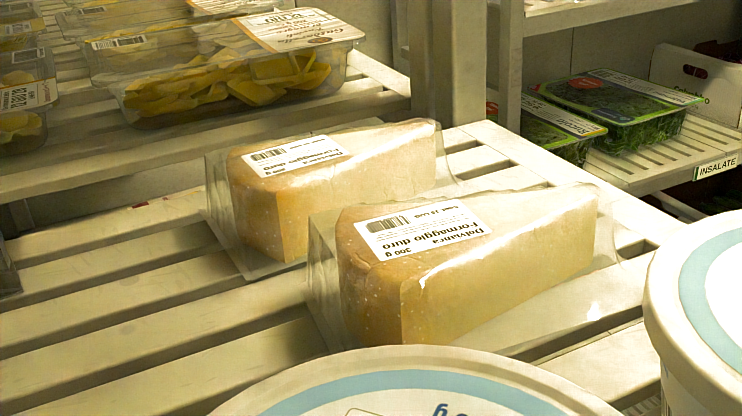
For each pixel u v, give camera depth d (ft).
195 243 1.264
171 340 1.017
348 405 0.566
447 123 1.717
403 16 4.991
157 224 1.344
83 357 0.996
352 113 1.828
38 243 1.304
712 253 0.726
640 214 1.246
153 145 1.705
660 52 5.919
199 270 1.182
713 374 0.563
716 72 5.451
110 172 1.612
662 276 0.688
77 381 0.964
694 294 0.666
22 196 1.548
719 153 5.039
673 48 5.849
